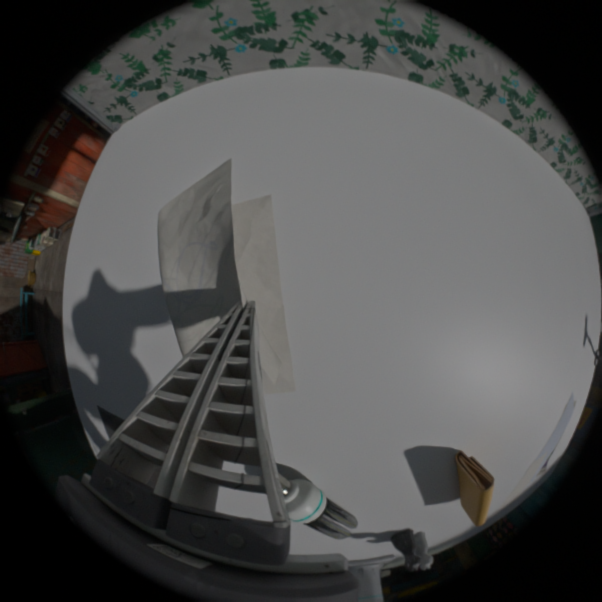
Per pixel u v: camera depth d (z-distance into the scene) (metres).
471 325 0.189
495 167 0.187
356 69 0.208
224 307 0.164
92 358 0.226
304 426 0.199
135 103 0.201
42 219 0.929
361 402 0.196
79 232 0.239
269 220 0.204
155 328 0.214
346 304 0.200
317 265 0.203
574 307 0.159
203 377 0.069
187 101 0.229
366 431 0.194
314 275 0.203
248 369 0.081
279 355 0.202
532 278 0.179
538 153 0.168
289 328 0.203
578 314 0.155
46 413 0.524
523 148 0.177
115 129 0.240
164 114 0.233
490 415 0.180
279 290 0.202
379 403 0.195
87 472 0.495
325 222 0.204
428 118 0.197
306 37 0.135
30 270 1.373
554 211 0.169
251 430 0.065
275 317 0.203
